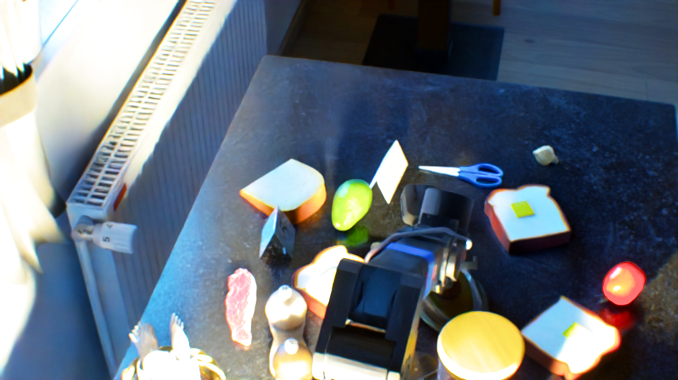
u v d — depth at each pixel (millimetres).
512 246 1591
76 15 1734
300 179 1714
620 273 1484
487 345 1221
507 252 1602
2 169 1406
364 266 996
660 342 1456
